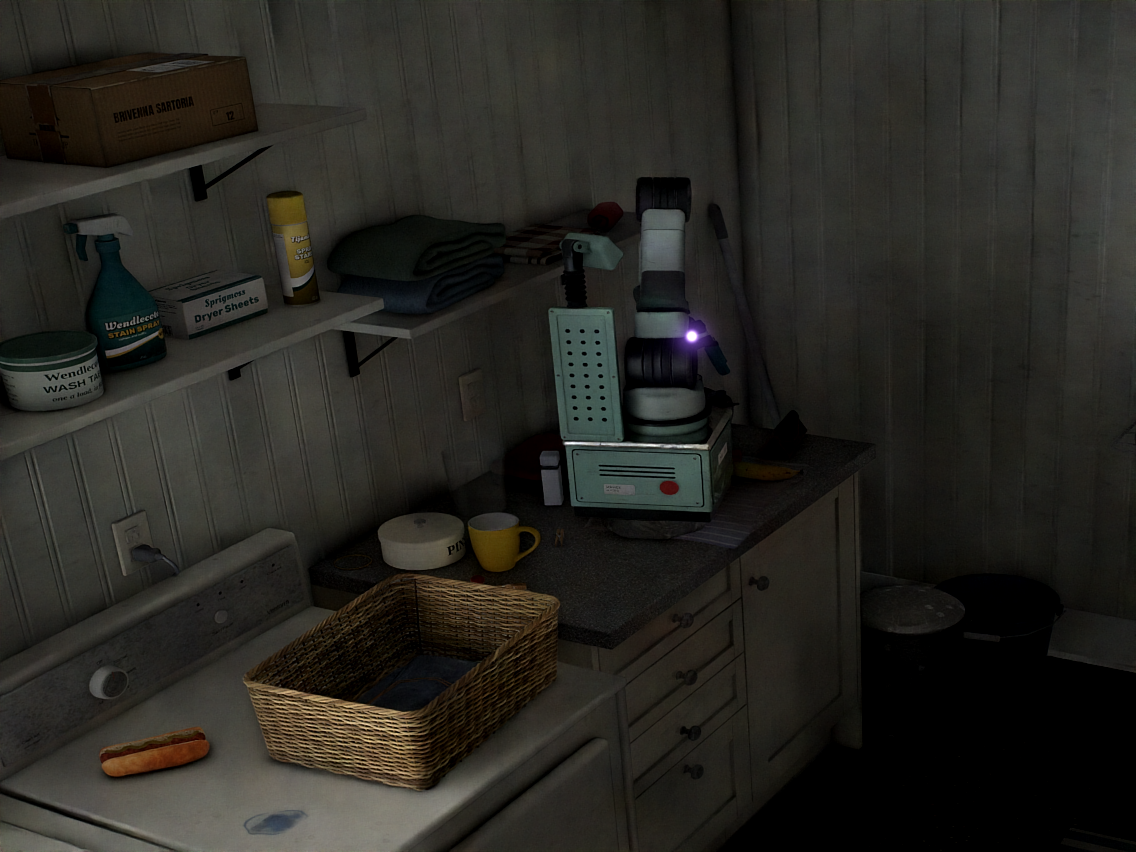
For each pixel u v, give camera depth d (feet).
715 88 13.807
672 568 10.597
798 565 12.064
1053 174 13.018
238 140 8.508
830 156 13.873
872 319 14.305
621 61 12.673
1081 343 13.475
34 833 8.117
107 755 8.630
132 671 9.277
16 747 8.730
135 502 9.647
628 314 13.397
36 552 9.149
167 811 8.353
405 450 11.494
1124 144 12.656
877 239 13.975
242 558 9.883
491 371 12.102
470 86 11.327
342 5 10.227
